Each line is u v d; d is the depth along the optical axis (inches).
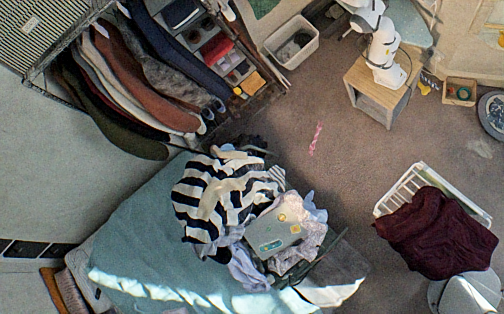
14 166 29.93
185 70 53.81
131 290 42.99
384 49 59.60
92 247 48.57
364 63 76.96
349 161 88.65
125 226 54.26
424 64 105.47
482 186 82.03
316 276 60.71
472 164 86.40
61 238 45.25
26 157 32.65
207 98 63.48
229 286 49.35
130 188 65.01
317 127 93.69
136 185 66.75
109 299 39.84
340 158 89.23
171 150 72.98
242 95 83.07
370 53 61.94
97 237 49.99
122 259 48.01
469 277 60.91
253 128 94.69
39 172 36.19
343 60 109.42
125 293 42.14
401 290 64.51
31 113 32.51
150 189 62.34
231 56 74.67
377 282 66.26
